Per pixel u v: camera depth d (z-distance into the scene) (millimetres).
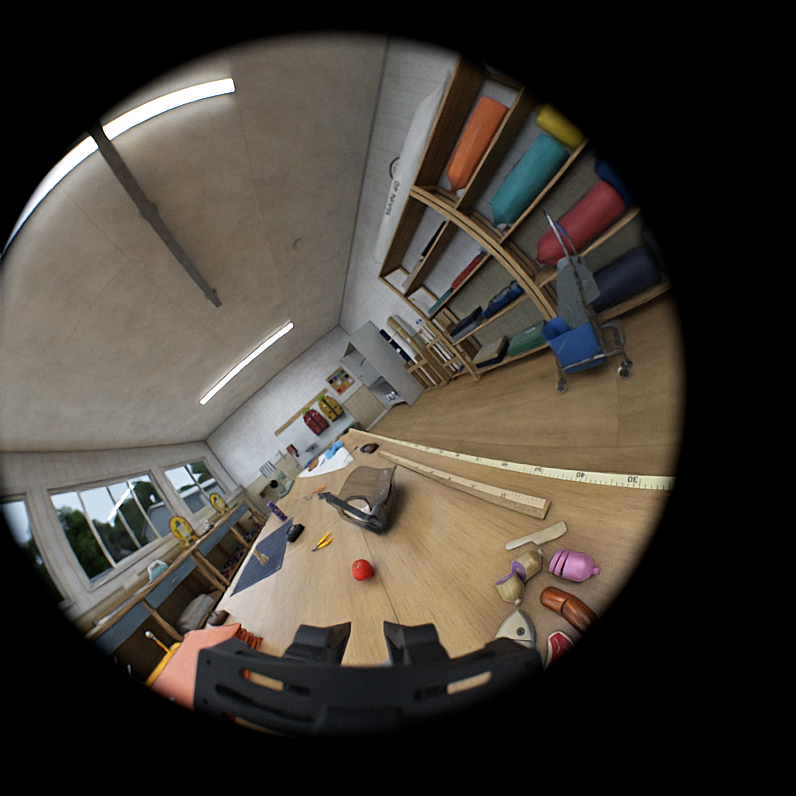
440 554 253
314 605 294
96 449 1146
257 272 1775
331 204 1529
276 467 4200
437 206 877
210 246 1108
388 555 353
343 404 4670
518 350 1173
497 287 1270
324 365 4869
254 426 4390
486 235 774
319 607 280
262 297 2187
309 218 1557
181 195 580
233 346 2526
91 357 741
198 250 1052
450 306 1967
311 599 322
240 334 2445
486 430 1139
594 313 320
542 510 143
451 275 1642
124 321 897
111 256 491
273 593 414
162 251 806
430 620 127
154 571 711
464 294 1676
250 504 3808
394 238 1447
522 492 213
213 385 2838
